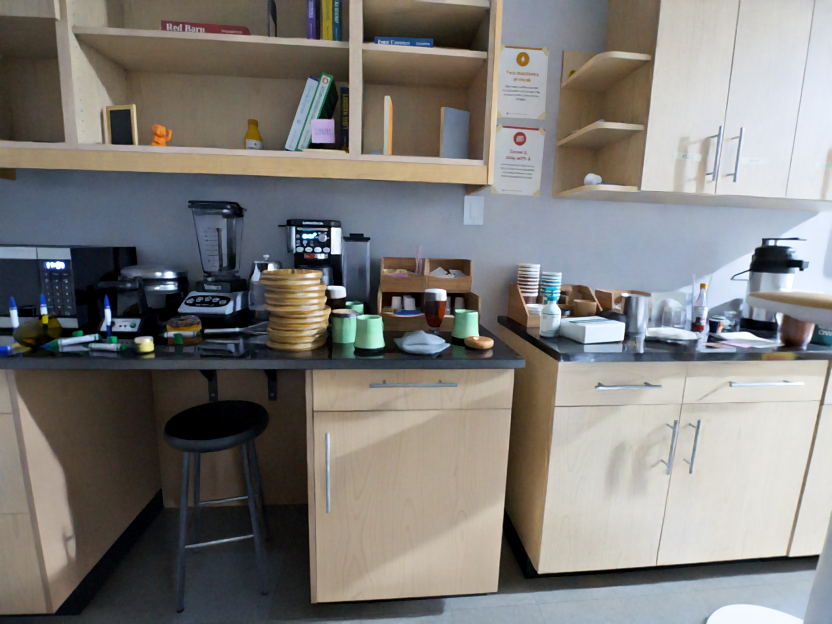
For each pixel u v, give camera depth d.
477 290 1.779
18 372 1.042
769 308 0.961
